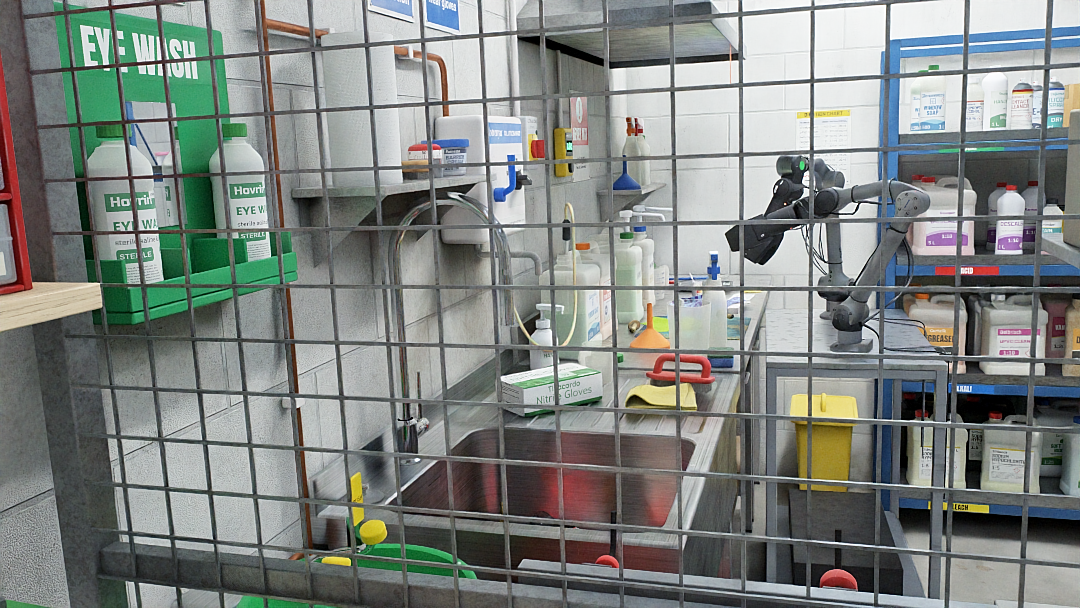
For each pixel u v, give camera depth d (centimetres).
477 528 137.3
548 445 184.9
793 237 375.1
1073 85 316.9
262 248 118.6
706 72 374.1
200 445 119.9
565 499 185.3
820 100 363.1
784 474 392.9
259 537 85.8
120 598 95.4
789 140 369.1
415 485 160.4
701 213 384.4
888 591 257.0
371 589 83.5
